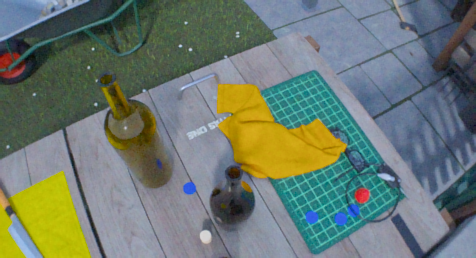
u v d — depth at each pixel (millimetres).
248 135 803
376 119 1815
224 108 865
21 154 802
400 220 712
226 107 866
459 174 1632
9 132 1779
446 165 1663
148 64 2016
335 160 773
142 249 690
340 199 742
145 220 723
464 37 1672
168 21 2211
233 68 937
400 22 2212
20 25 1602
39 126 1799
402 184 760
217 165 791
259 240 702
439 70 1987
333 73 931
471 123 1744
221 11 2253
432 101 1884
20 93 1925
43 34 1593
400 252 676
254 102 855
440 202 1198
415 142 1739
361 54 2064
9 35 1390
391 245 686
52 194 747
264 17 2224
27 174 773
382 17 2265
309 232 706
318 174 774
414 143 1736
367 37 2147
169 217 727
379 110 1846
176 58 2038
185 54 2053
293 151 790
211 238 694
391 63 2033
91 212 729
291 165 768
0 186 754
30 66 1900
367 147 809
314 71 929
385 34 2171
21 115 1839
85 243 691
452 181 1613
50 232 700
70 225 710
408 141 1743
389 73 1989
